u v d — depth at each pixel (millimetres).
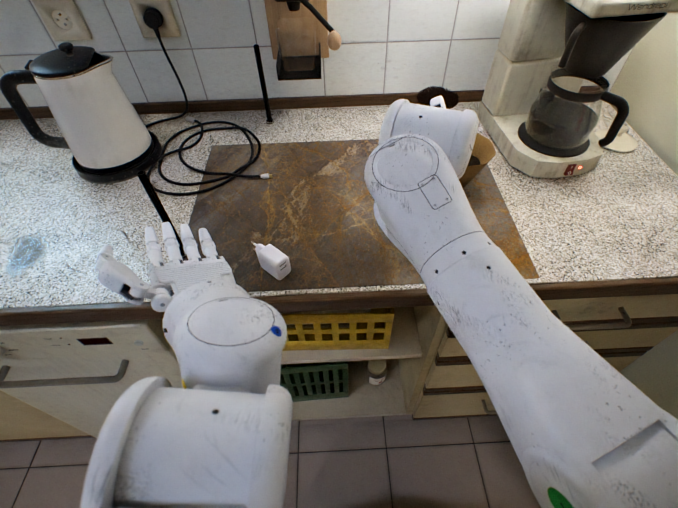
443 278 339
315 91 962
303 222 721
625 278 629
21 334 667
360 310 983
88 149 752
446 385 997
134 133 786
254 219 728
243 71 915
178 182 792
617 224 707
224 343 245
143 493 189
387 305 633
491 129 875
